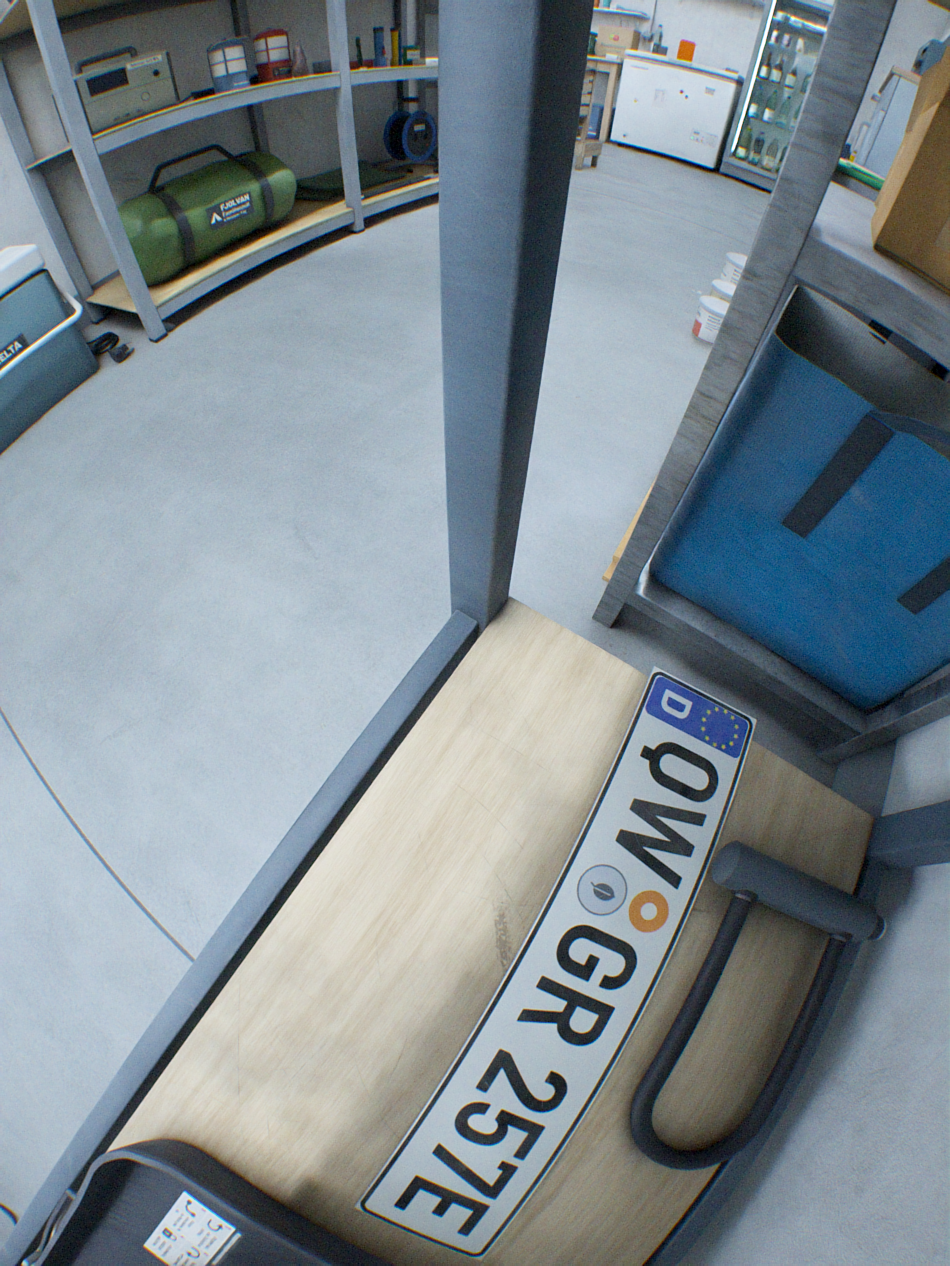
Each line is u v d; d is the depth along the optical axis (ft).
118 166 2.643
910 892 1.058
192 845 1.653
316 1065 0.864
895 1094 0.631
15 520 2.367
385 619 2.134
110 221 2.205
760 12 4.687
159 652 2.011
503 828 1.154
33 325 2.353
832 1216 0.482
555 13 0.235
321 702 1.952
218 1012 0.897
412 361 3.027
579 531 2.398
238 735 1.868
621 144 9.112
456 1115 0.823
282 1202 0.666
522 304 0.572
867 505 1.067
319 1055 0.877
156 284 3.194
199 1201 0.620
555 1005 0.958
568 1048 0.908
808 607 1.466
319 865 1.089
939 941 0.839
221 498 2.429
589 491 2.526
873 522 1.091
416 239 4.203
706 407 1.086
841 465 1.030
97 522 2.352
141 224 2.575
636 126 8.052
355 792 1.206
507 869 1.110
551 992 0.972
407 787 1.189
